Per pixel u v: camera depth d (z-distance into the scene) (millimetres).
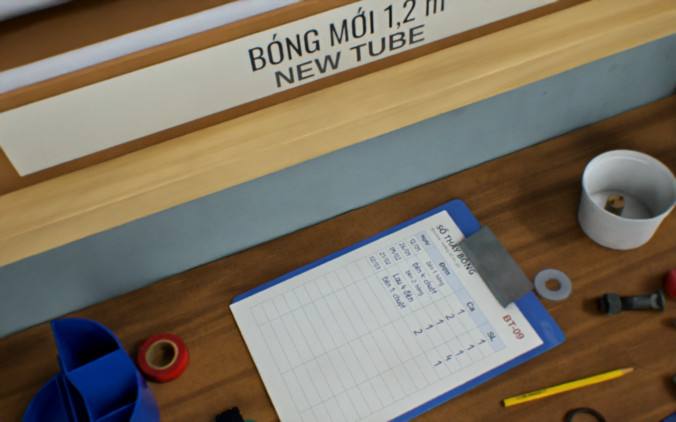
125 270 868
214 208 844
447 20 392
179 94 362
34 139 349
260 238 921
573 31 411
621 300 813
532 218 913
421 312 841
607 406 761
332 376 802
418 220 921
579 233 894
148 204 373
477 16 399
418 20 385
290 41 363
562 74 900
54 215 359
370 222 928
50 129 348
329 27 366
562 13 421
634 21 412
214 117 383
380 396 783
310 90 394
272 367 814
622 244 863
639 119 998
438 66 402
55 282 837
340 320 843
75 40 435
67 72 364
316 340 830
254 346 832
